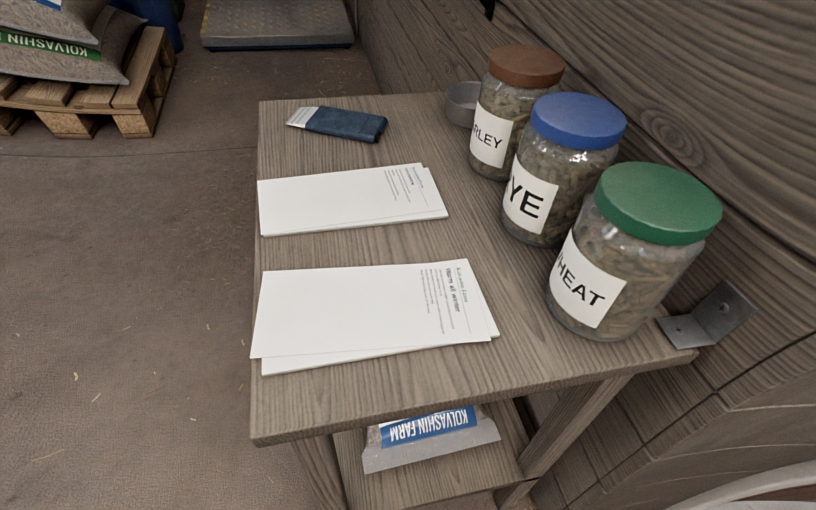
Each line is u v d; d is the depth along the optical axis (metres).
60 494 0.867
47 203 1.416
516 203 0.455
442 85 1.103
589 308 0.366
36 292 1.177
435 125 0.647
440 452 0.728
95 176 1.527
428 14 1.143
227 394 1.004
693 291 0.418
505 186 0.551
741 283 0.371
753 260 0.359
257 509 0.847
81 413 0.963
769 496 0.876
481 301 0.414
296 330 0.379
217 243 1.337
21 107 1.577
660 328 0.409
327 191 0.516
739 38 0.358
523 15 0.665
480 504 0.874
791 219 0.333
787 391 0.375
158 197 1.471
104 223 1.370
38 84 1.619
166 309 1.158
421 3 1.194
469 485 0.695
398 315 0.396
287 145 0.588
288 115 0.643
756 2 0.351
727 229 0.376
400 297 0.411
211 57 2.257
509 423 0.770
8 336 1.089
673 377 0.458
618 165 0.343
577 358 0.381
